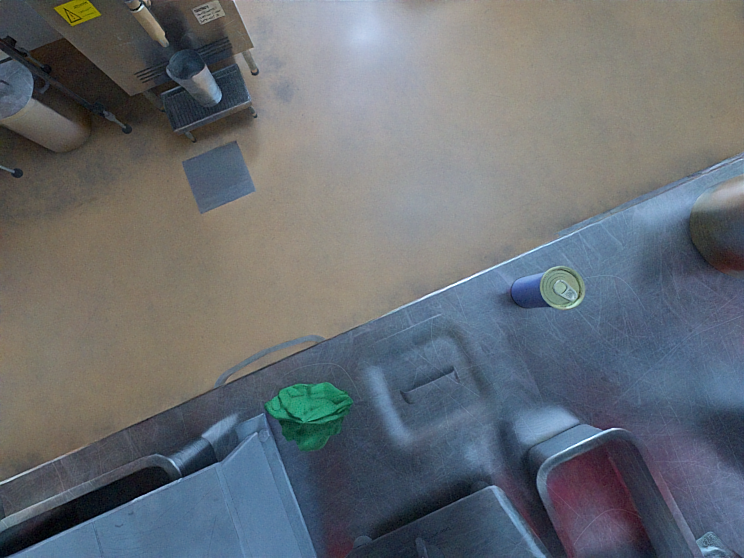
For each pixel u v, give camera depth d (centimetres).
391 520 43.3
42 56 148.9
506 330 46.6
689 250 47.7
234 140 144.7
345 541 43.1
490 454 44.3
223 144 144.5
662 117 142.1
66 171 144.2
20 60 105.7
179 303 134.8
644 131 141.3
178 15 109.8
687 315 46.3
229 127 145.6
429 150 142.1
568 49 147.7
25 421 129.3
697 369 45.3
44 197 142.6
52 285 136.9
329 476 44.3
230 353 131.4
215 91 127.9
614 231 48.3
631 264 47.5
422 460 44.3
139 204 141.3
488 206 138.0
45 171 144.4
